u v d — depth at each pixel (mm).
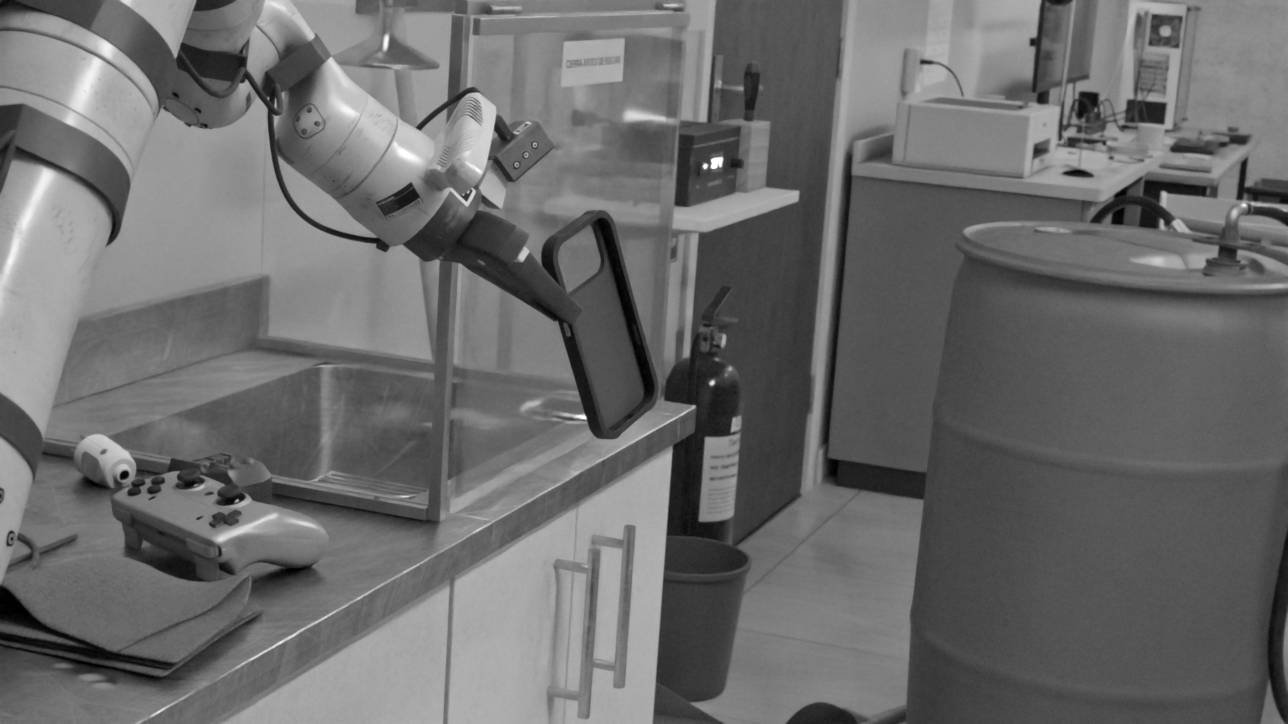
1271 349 2724
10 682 1301
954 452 2872
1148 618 2744
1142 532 2720
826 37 4612
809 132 4588
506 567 1831
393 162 1347
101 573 1420
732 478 3791
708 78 3831
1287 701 2884
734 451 3779
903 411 4957
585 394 1471
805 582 4275
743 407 4399
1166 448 2697
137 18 923
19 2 904
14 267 861
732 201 3335
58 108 890
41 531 1600
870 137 5111
